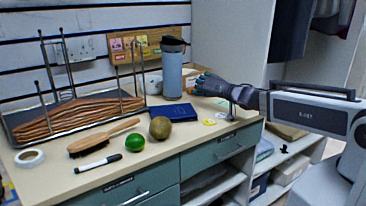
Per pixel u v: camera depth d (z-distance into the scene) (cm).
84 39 102.8
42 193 66.1
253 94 93.4
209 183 133.1
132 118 100.8
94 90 118.8
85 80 114.0
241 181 139.0
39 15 91.7
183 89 124.6
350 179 63.6
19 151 78.6
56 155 78.9
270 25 106.3
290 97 77.4
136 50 119.9
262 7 105.1
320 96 73.3
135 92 108.8
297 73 209.7
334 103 66.5
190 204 121.3
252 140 121.4
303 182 63.5
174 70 107.8
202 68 135.2
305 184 63.0
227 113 111.1
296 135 188.6
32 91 101.3
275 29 120.5
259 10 106.5
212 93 105.1
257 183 182.6
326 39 183.9
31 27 91.7
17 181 68.5
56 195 66.3
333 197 60.2
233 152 108.7
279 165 205.1
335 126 67.9
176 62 106.4
